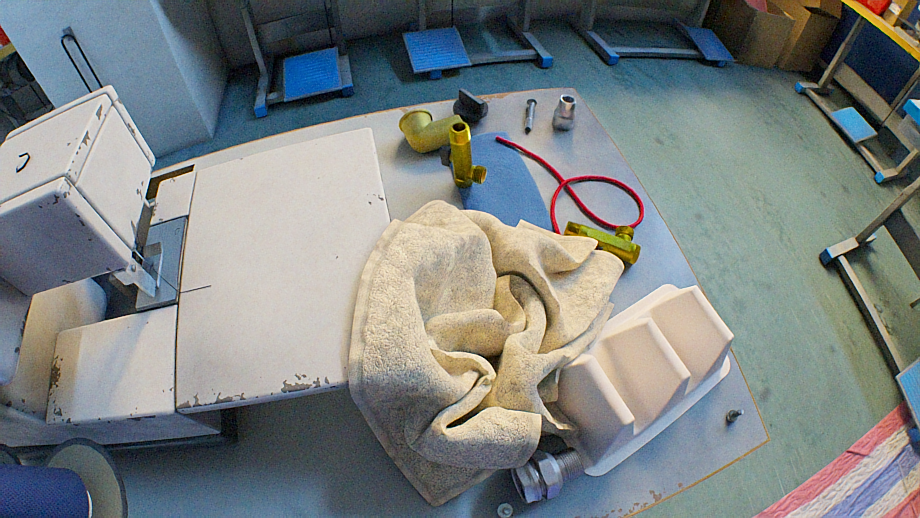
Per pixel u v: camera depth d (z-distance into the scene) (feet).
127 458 1.008
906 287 4.084
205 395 0.801
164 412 0.786
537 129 1.773
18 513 0.445
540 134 1.755
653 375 1.065
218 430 0.979
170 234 1.036
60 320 0.900
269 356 0.857
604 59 6.602
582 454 1.069
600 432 1.003
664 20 7.752
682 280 1.369
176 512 0.939
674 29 7.648
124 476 0.975
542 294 1.152
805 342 3.744
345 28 6.673
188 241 1.022
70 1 3.000
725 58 6.643
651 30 7.481
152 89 4.441
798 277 4.220
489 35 6.917
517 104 1.869
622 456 1.058
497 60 6.254
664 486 1.002
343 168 1.150
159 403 0.794
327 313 0.915
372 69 6.292
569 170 1.641
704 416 1.106
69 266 0.587
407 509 0.998
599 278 1.259
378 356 0.840
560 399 1.126
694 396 1.141
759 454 3.140
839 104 6.735
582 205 1.526
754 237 4.549
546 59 6.152
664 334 1.222
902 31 3.947
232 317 0.905
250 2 5.176
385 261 0.968
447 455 0.861
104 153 0.591
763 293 4.111
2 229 0.456
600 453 1.016
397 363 0.838
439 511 0.996
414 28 6.673
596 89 6.055
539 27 7.170
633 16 7.589
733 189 4.989
